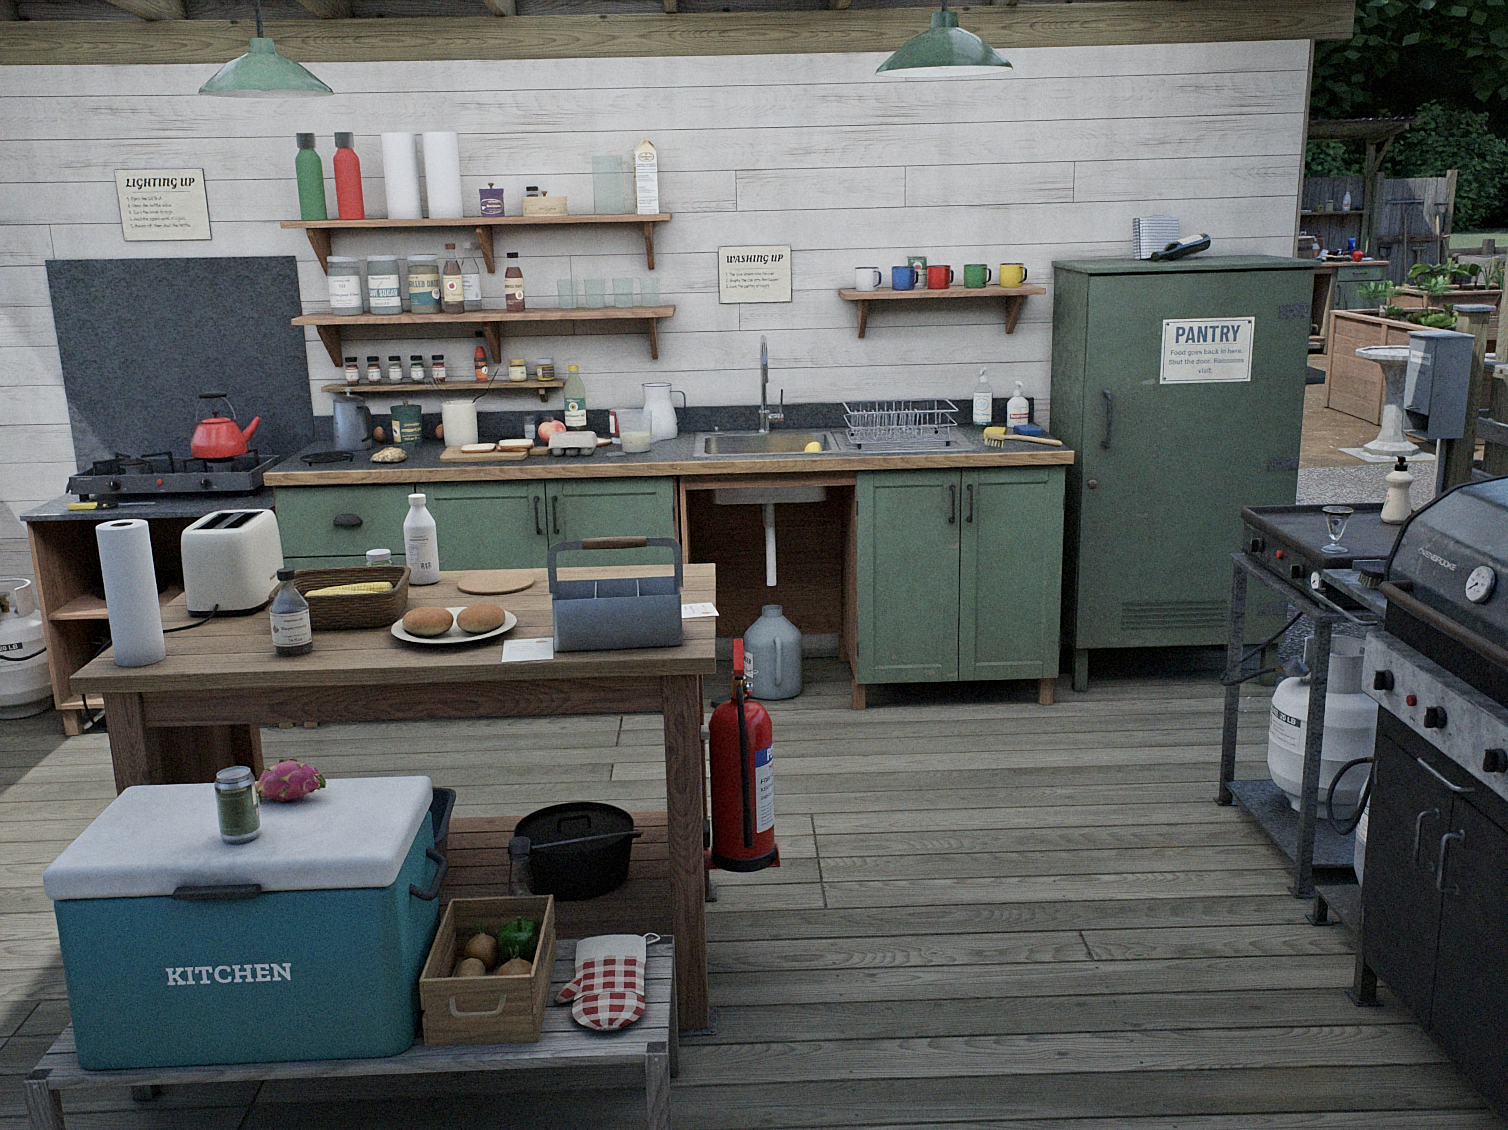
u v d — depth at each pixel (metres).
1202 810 4.087
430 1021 2.508
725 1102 2.831
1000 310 5.170
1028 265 5.132
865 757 4.518
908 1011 3.126
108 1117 2.844
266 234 5.036
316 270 5.071
